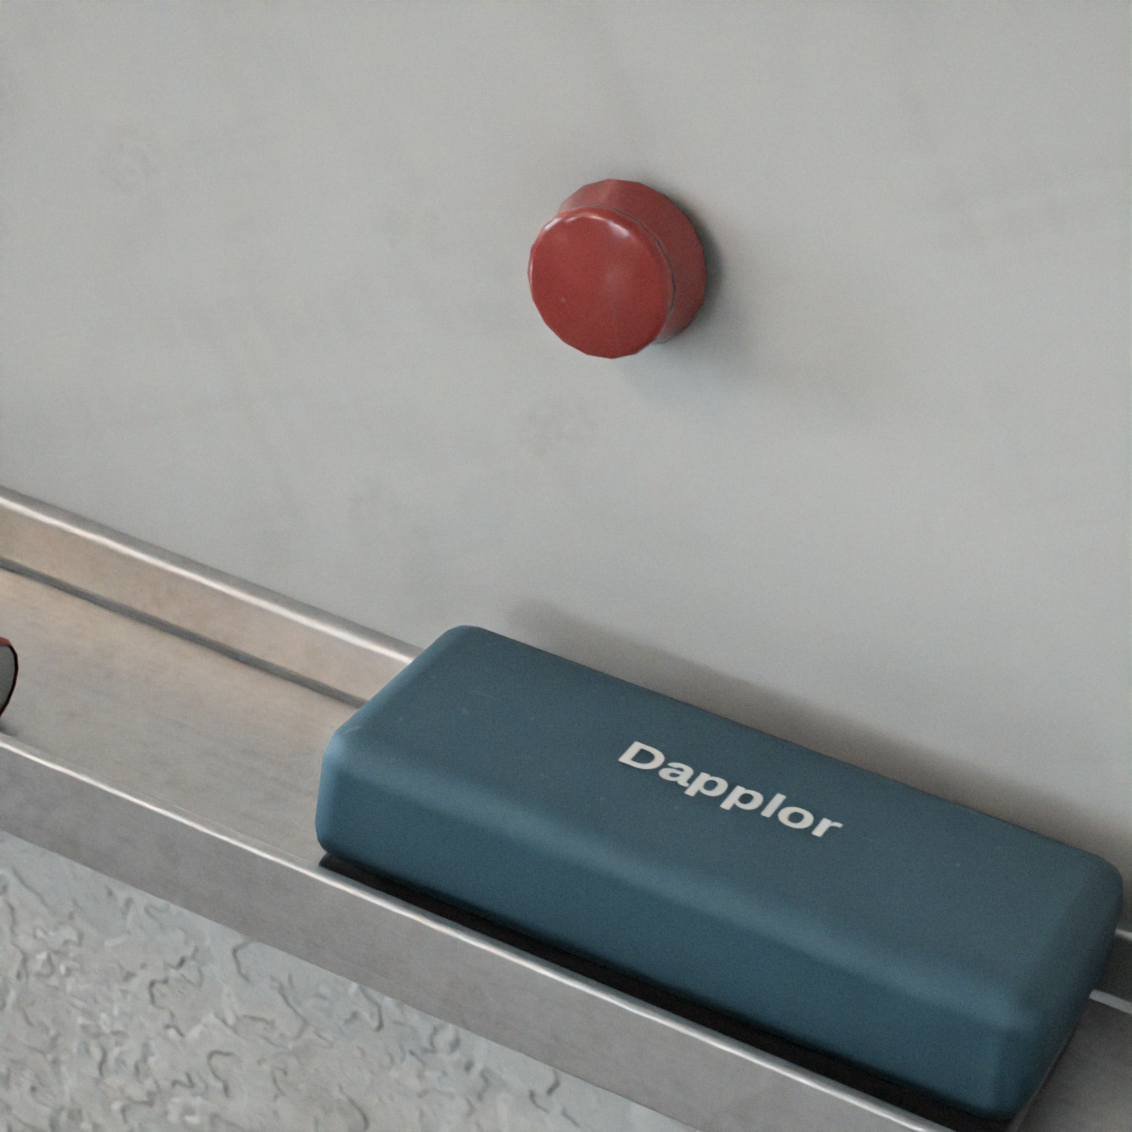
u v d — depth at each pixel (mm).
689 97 496
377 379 545
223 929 634
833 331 501
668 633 539
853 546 515
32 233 566
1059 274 480
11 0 547
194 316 557
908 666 520
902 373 499
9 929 662
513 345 529
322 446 556
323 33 522
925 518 507
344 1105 639
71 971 659
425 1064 624
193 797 539
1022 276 483
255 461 564
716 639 535
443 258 529
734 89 492
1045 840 502
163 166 547
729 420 516
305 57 525
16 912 659
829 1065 486
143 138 547
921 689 521
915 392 499
